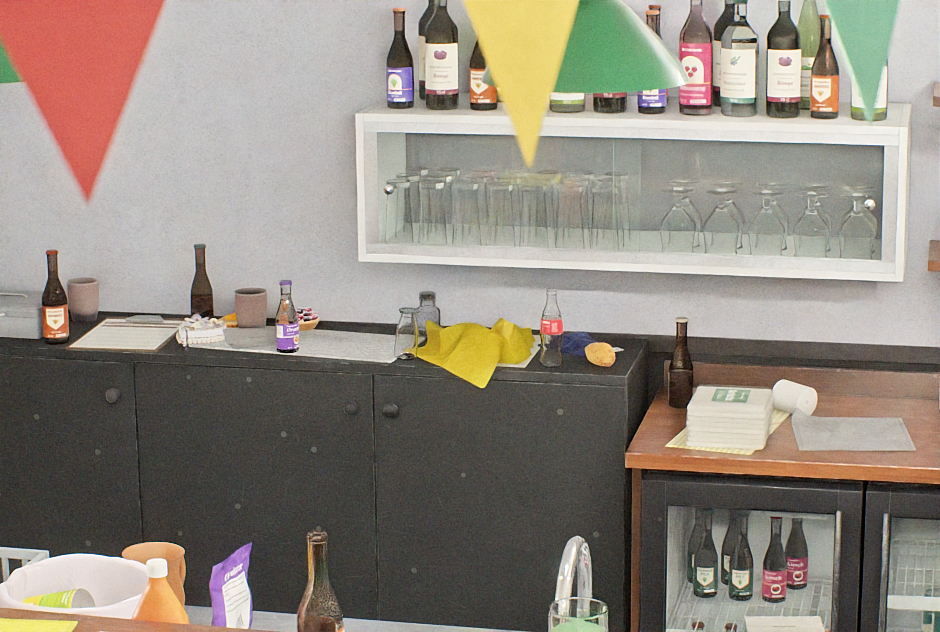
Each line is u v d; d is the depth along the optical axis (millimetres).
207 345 5042
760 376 5026
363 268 5200
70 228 5344
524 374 4803
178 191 5259
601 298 5088
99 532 5127
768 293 4997
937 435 4662
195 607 3704
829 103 4565
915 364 4958
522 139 955
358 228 4783
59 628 3060
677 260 4642
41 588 3502
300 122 5150
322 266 5221
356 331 5179
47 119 825
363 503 4959
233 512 5036
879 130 4483
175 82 5196
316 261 5222
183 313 5329
